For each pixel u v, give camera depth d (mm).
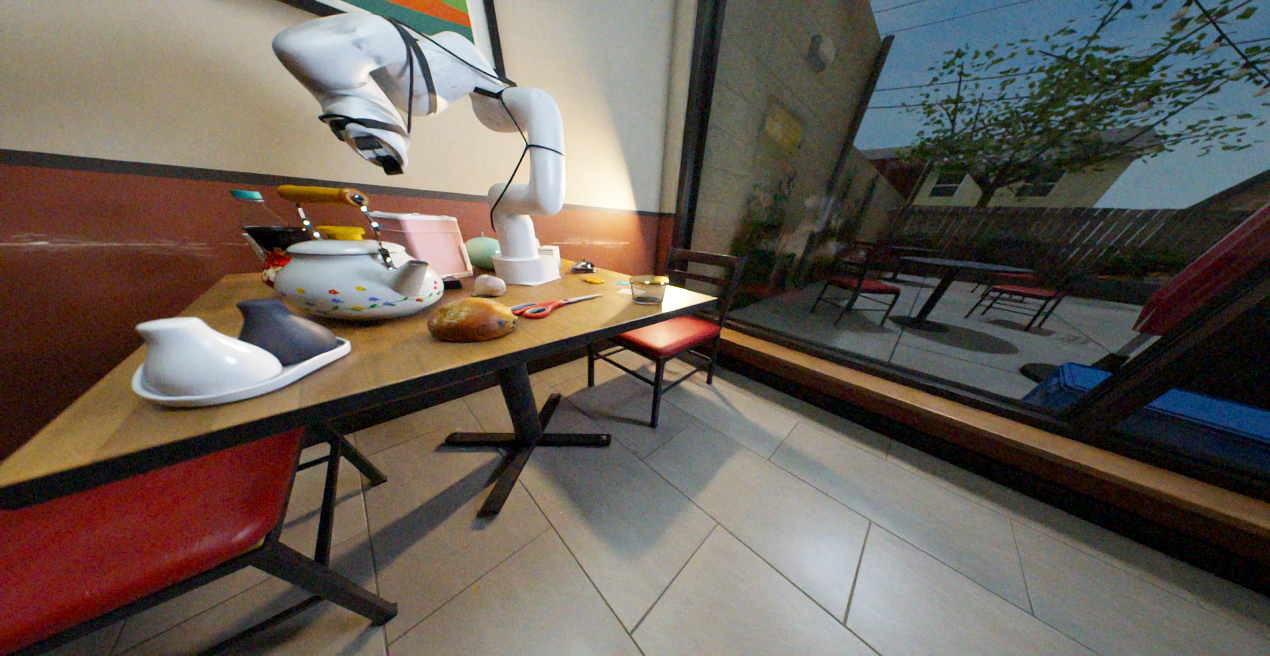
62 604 273
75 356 558
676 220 1434
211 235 603
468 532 682
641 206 1373
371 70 350
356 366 297
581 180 1109
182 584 319
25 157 456
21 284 496
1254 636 591
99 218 516
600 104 1031
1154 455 714
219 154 568
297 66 312
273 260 443
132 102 492
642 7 984
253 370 241
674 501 792
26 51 426
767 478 885
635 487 825
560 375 1369
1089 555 728
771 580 630
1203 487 660
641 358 1591
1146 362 696
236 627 508
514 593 579
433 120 755
